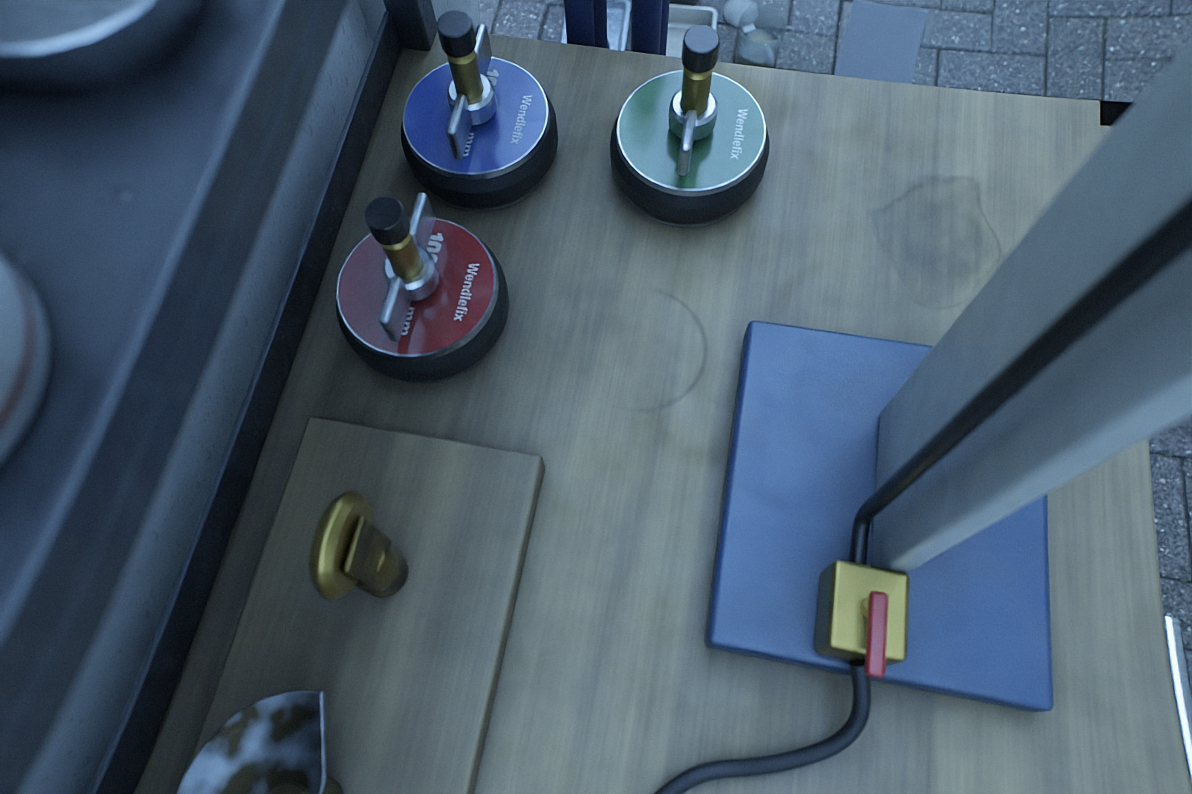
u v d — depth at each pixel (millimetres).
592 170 520
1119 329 209
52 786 425
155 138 197
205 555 417
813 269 489
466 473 427
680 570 425
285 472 451
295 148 550
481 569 408
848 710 399
